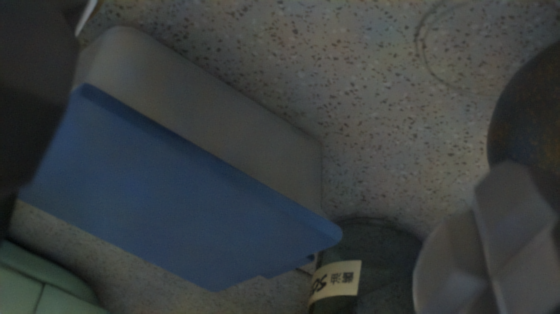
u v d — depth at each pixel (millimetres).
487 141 355
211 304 648
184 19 393
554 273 70
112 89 446
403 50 388
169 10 390
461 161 450
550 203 76
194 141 473
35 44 56
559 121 322
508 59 382
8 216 60
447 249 85
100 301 676
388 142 447
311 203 508
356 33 384
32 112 53
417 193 482
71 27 62
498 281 76
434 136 436
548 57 336
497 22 365
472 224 85
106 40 414
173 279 622
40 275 602
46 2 59
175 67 423
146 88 440
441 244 86
